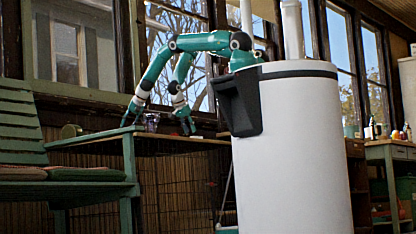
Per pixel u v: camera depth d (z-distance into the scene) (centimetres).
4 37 344.2
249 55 323.4
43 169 255.1
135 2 437.2
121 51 431.1
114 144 343.0
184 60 370.2
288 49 334.4
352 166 649.0
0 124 334.5
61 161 359.4
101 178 278.7
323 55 708.3
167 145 337.8
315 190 205.2
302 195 204.4
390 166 648.2
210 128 491.9
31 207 344.0
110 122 401.3
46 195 285.6
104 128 396.0
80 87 383.3
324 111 210.9
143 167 425.0
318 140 208.1
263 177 208.0
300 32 335.0
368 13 842.9
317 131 208.4
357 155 628.4
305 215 203.6
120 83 436.9
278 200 205.2
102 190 295.6
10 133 305.7
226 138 484.4
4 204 330.0
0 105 307.3
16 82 321.4
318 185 205.7
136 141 317.3
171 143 358.6
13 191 254.8
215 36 327.8
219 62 524.4
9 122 307.8
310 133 207.6
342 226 208.0
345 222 209.4
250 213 210.6
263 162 208.3
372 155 659.1
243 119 211.3
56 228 313.6
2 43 342.8
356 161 647.5
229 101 215.1
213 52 371.5
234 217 447.5
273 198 205.9
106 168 286.6
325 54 707.3
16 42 350.5
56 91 366.6
